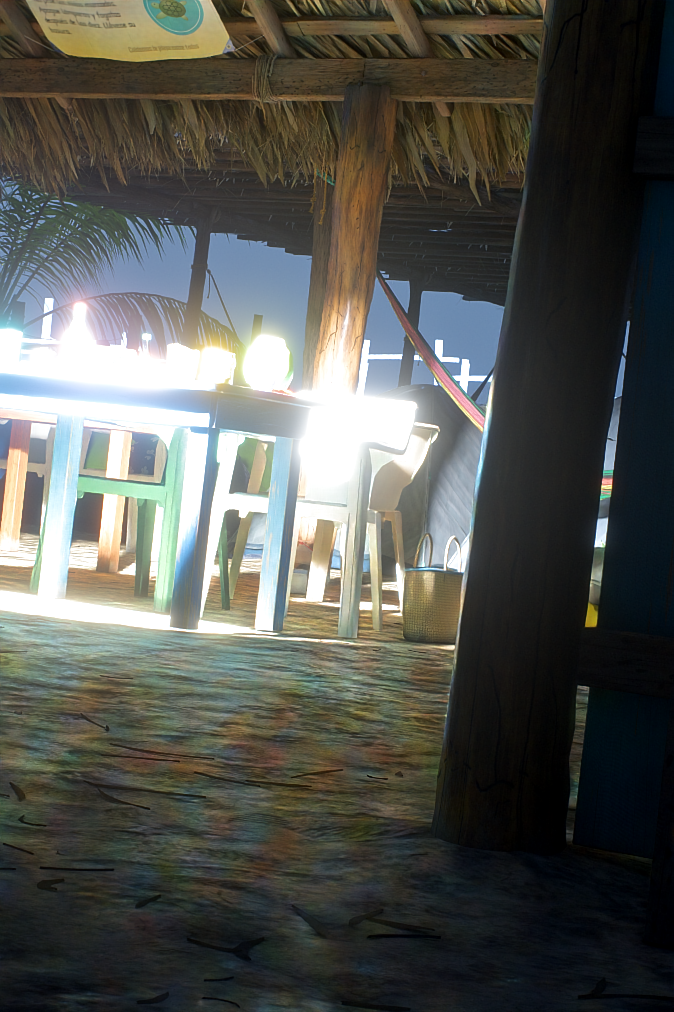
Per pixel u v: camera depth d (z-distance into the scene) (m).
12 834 2.821
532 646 2.938
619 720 2.975
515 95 9.598
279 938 2.370
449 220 16.075
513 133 10.232
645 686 2.908
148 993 2.065
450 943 2.462
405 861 2.866
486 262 18.798
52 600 7.281
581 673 2.952
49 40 10.658
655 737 2.950
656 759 2.948
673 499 2.950
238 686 5.075
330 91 10.046
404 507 12.441
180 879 2.633
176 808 3.209
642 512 2.971
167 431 7.913
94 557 10.681
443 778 3.006
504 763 2.933
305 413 6.924
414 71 9.839
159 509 10.928
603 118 2.935
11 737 3.757
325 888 2.681
